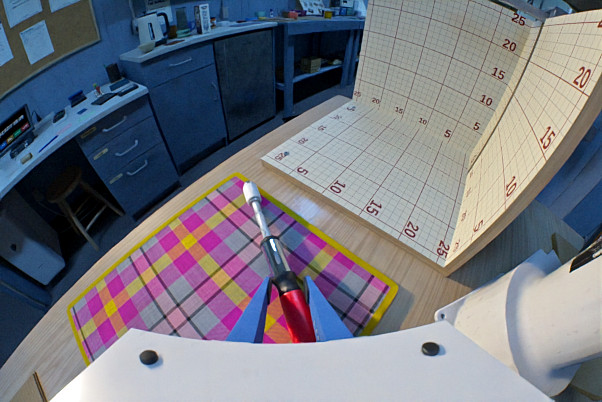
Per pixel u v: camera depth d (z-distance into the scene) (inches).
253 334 3.64
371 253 8.95
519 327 4.00
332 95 97.61
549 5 23.89
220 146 68.74
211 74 49.20
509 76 8.53
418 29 10.43
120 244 8.33
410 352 2.15
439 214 9.82
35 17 14.81
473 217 7.54
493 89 9.72
